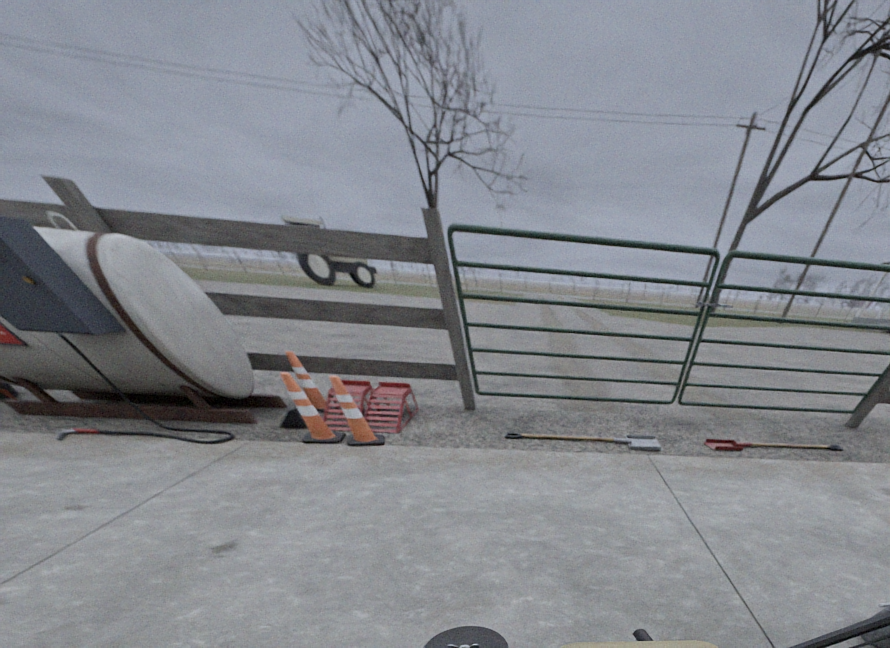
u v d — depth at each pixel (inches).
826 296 104.49
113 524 62.06
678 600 56.21
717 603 56.26
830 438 129.36
